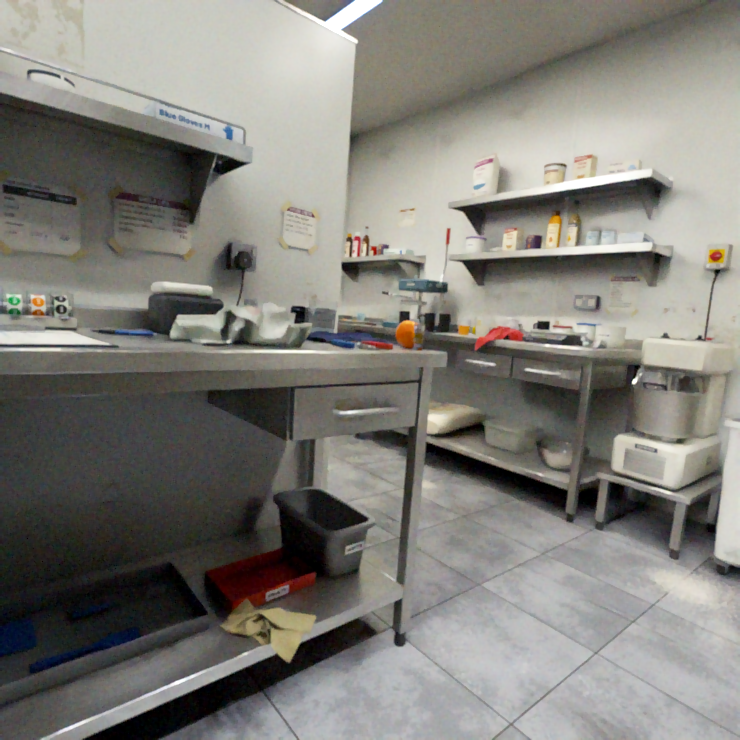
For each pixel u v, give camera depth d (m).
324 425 1.162
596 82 3.020
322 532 1.397
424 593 1.761
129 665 1.048
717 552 2.029
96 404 1.366
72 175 1.256
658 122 2.756
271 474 1.765
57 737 0.876
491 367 2.853
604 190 2.970
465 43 3.096
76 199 1.265
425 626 1.573
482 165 3.446
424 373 1.360
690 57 2.629
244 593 1.336
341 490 2.716
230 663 1.086
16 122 1.167
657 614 1.738
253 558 1.463
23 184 1.191
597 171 3.026
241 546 1.600
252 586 1.372
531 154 3.374
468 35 3.007
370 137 4.694
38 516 1.314
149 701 0.977
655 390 2.216
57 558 1.357
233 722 1.158
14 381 0.769
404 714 1.219
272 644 1.148
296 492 1.693
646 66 2.798
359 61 3.414
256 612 1.195
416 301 3.747
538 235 3.163
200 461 1.585
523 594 1.803
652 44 2.772
